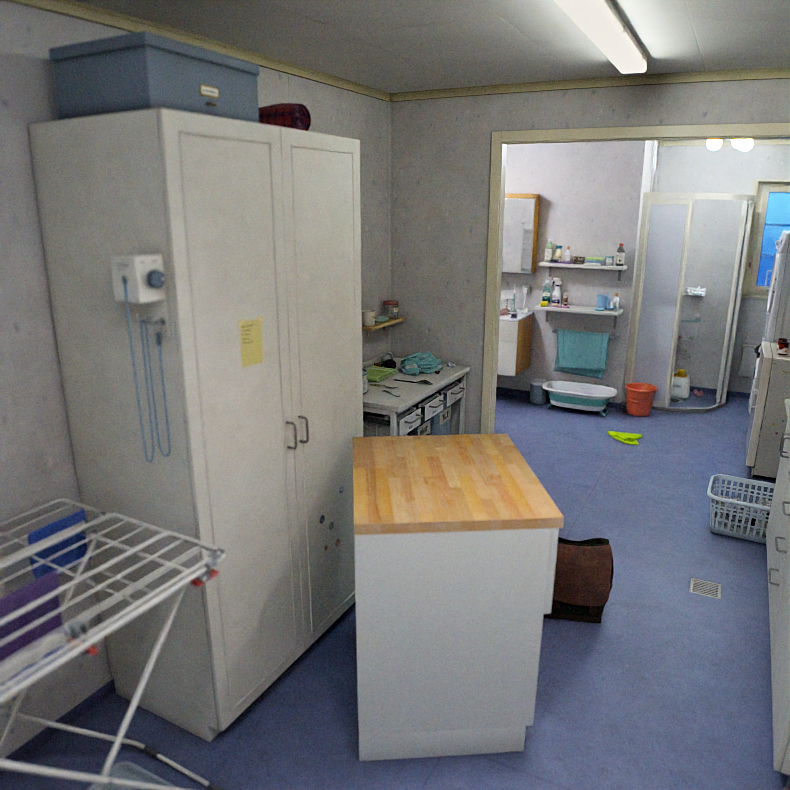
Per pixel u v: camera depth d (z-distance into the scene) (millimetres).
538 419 5796
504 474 2297
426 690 2136
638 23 2219
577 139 3324
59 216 1929
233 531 2135
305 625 2621
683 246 5600
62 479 2189
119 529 2190
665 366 5937
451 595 2034
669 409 6009
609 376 6060
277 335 2202
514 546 1999
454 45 2590
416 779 2132
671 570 3381
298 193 2194
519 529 1983
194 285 1831
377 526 1945
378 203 3819
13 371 1980
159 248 1764
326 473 2607
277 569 2391
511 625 2085
